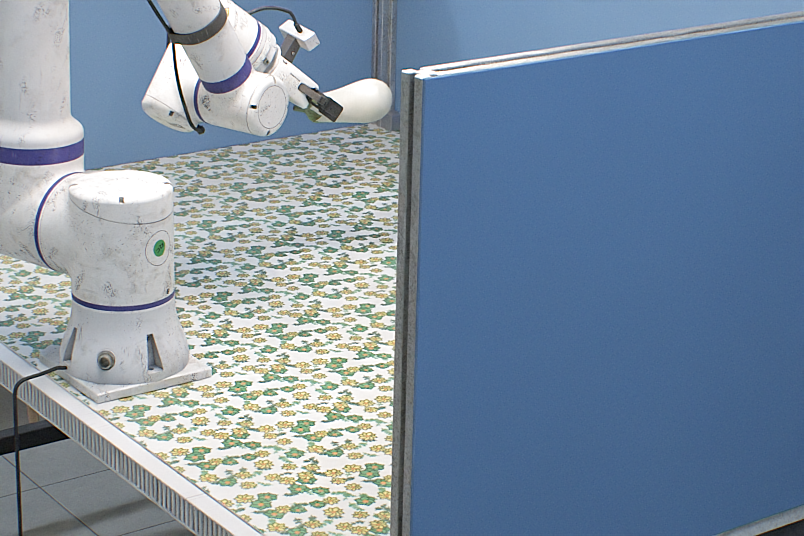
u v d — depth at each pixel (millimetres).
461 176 2227
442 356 2286
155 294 3045
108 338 3039
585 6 3919
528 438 2405
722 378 2580
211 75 3213
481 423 2352
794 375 2663
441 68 2208
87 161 4137
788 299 2612
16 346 3224
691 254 2480
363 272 3597
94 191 3005
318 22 4375
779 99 2494
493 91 2219
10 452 4170
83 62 4067
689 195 2448
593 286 2396
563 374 2409
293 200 3984
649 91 2359
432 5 4330
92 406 3007
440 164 2204
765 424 2656
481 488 2382
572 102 2293
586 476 2483
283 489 2758
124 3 4083
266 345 3255
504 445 2384
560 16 3986
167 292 3067
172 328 3090
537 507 2447
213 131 4296
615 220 2386
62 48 3070
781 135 2515
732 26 2453
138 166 4176
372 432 2944
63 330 3295
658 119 2381
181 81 3320
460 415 2329
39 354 3158
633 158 2375
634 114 2355
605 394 2461
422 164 2191
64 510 4334
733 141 2467
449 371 2299
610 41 2350
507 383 2358
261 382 3110
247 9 4259
